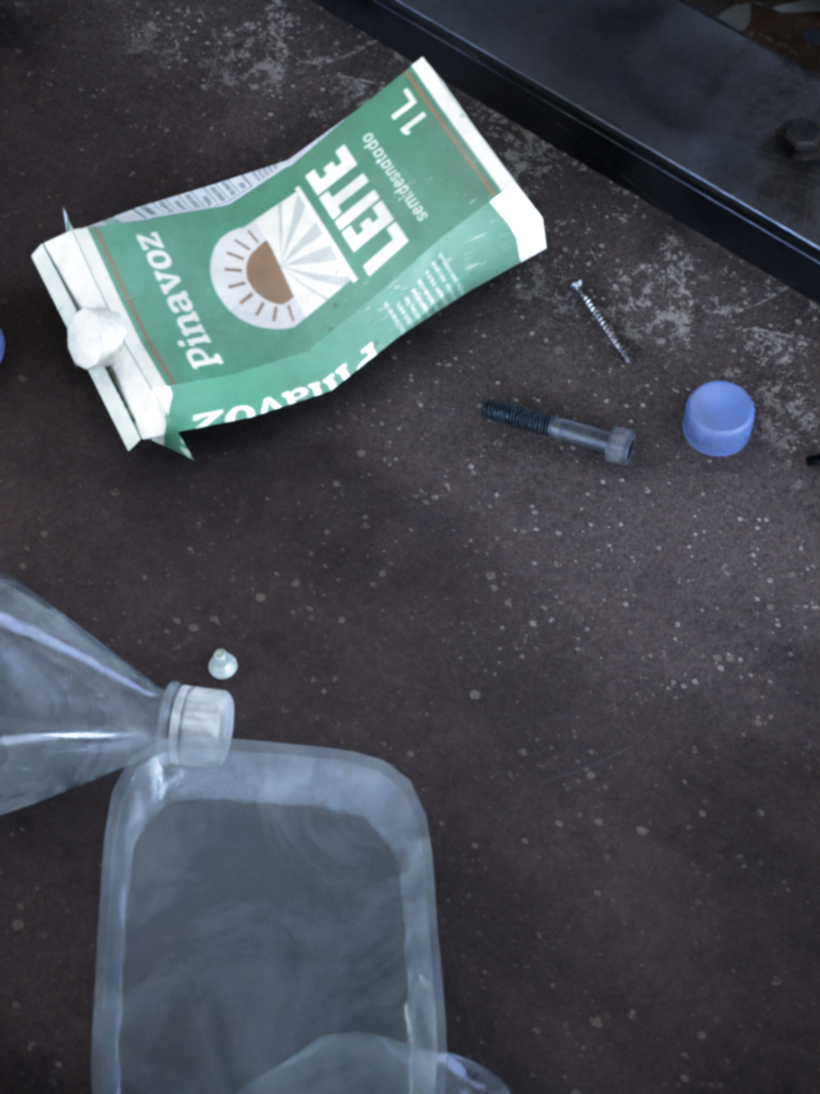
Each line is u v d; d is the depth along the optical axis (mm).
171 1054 733
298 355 866
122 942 755
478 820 777
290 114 962
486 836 773
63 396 882
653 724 795
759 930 752
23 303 908
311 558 837
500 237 860
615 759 788
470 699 803
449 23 942
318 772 788
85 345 851
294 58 980
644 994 740
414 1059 730
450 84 969
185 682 810
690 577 829
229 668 809
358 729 797
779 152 897
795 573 828
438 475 857
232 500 853
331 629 820
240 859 771
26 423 875
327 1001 742
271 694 806
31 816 782
